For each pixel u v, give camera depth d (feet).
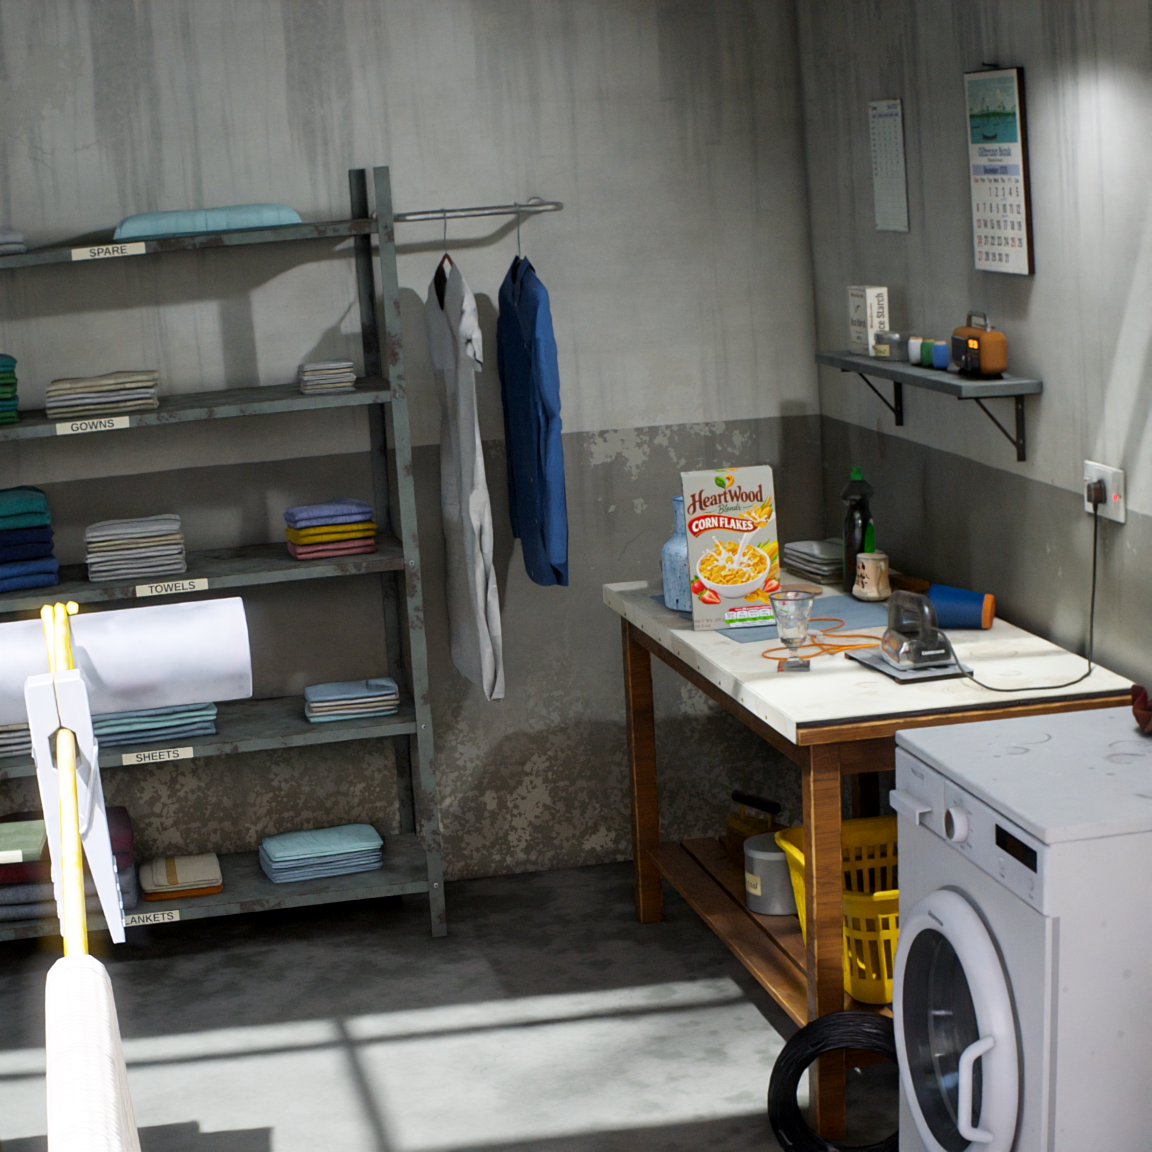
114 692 2.481
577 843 19.469
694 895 16.618
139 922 17.696
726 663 14.477
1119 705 13.173
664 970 16.909
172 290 17.752
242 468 18.219
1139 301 12.630
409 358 18.156
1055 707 13.119
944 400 15.921
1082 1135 10.464
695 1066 15.107
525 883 19.181
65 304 17.666
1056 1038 10.302
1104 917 10.169
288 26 17.293
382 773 19.069
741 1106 14.414
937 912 11.128
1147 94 12.068
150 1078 15.669
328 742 17.517
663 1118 14.343
